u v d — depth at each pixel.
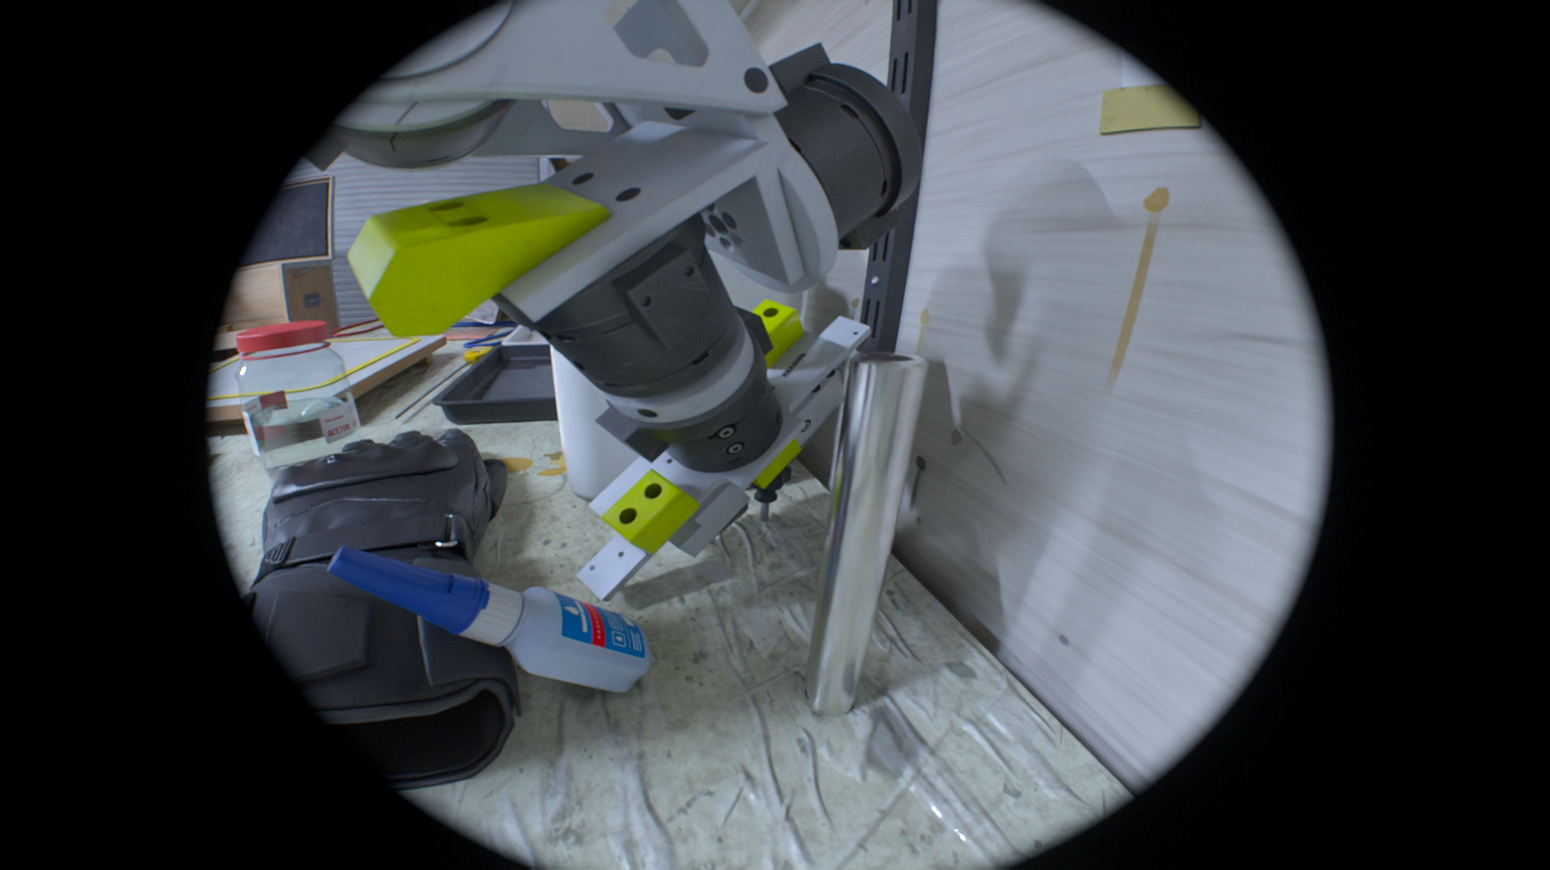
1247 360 0.116
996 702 0.175
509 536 0.272
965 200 0.217
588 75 0.086
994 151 0.196
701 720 0.165
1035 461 0.194
